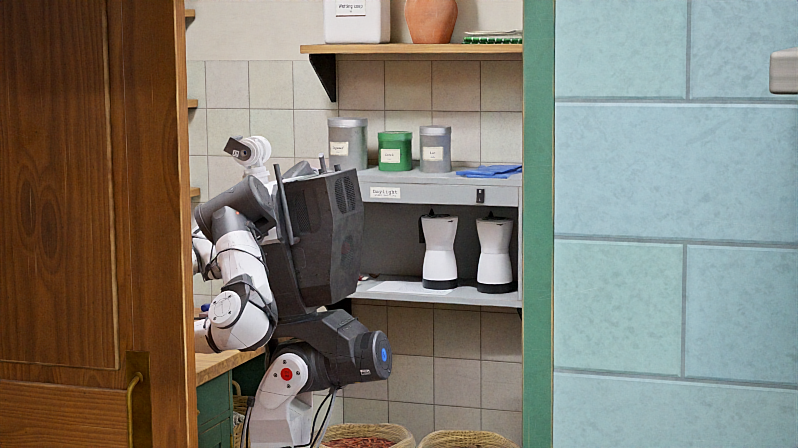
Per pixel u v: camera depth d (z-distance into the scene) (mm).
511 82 4185
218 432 3934
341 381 3271
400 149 4147
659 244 1027
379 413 4470
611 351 1050
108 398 2703
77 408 2730
